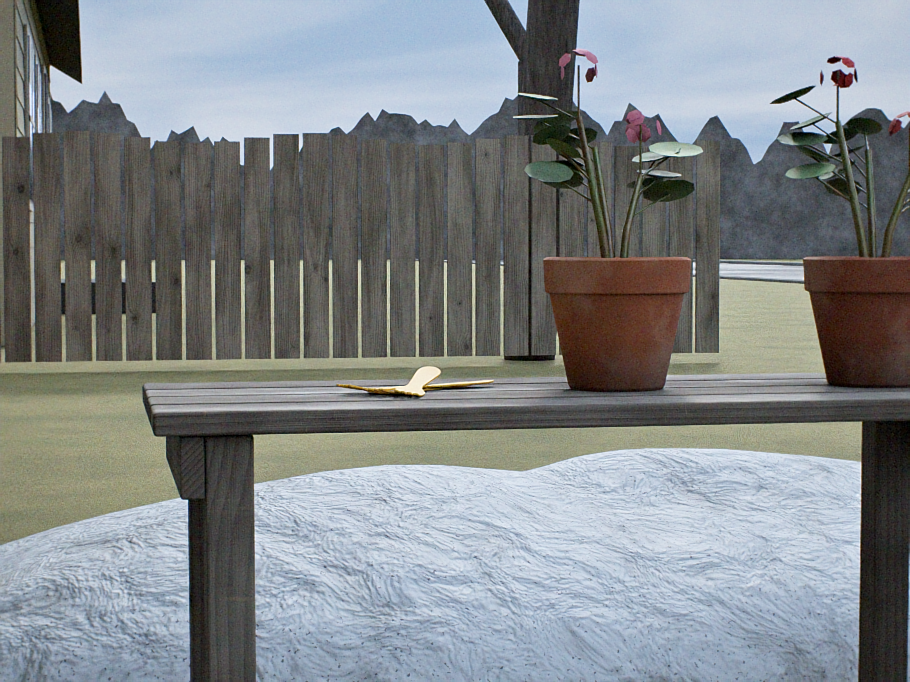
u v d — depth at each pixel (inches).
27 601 102.21
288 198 399.89
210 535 57.13
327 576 103.95
